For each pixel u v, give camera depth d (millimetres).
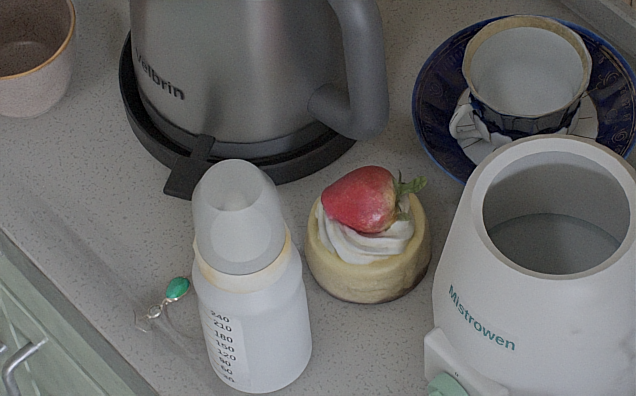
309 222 1118
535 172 1032
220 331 1041
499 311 982
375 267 1096
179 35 1094
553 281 956
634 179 989
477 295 989
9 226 1176
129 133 1211
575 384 1012
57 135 1214
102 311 1135
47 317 1327
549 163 1022
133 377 1120
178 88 1133
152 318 1130
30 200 1186
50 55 1238
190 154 1176
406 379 1095
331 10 1113
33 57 1241
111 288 1144
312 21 1100
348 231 1097
